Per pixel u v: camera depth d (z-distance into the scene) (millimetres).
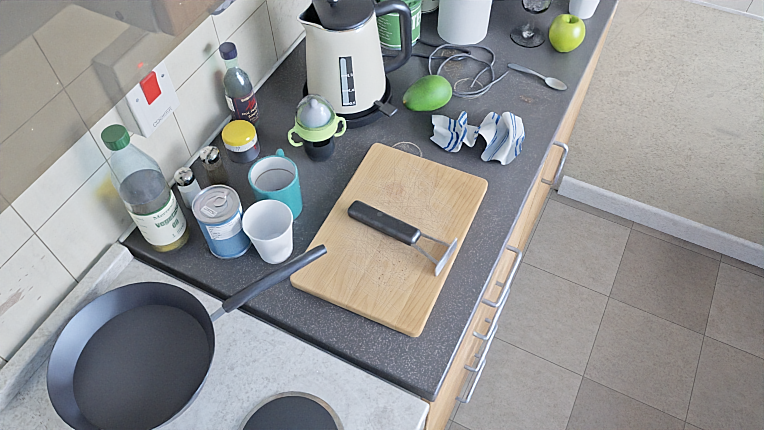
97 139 918
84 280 979
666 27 1582
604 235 2120
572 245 2098
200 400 898
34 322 940
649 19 1587
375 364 914
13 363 899
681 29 1567
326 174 1127
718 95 1657
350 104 1154
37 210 864
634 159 1961
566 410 1772
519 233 1397
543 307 1964
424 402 893
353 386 907
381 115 1206
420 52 1320
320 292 965
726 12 1483
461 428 1747
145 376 906
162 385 898
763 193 1828
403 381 903
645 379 1822
